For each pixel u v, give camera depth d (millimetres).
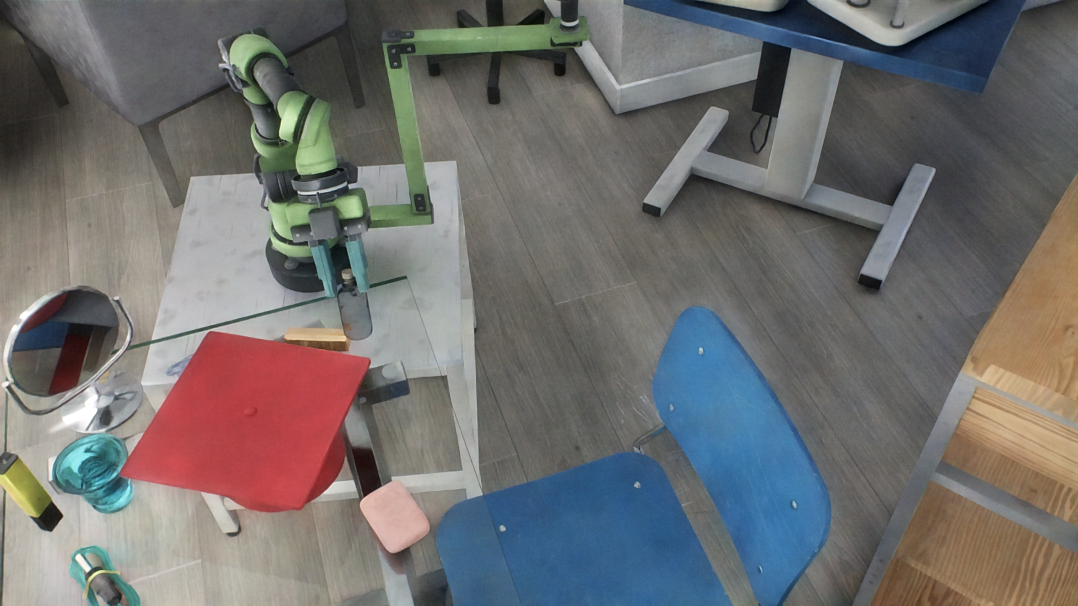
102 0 2361
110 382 1465
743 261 2631
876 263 2525
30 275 2672
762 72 2541
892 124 2983
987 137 2927
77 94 3195
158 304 2591
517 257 2667
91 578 1247
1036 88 3067
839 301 2527
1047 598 1500
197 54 2601
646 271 2618
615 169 2894
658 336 2468
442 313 1815
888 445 2240
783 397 2334
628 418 2306
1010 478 1633
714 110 2960
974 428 1284
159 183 2906
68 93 3200
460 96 3148
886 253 2547
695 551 1590
